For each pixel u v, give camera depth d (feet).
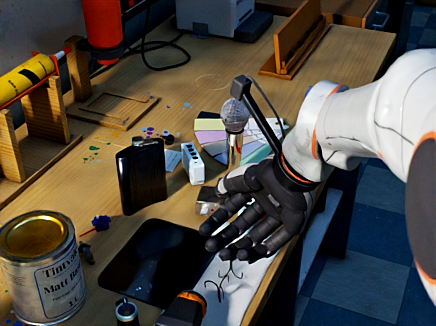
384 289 6.962
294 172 2.256
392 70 1.173
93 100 4.560
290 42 5.041
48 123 4.011
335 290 6.956
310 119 2.030
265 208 2.675
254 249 2.736
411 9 10.220
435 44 12.652
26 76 3.660
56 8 4.526
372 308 6.728
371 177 8.771
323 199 6.384
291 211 2.418
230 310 2.909
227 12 5.443
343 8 6.259
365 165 9.023
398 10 9.119
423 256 0.802
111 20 4.024
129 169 3.336
